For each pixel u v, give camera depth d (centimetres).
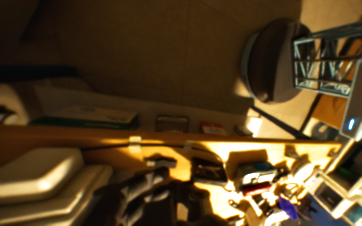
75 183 16.3
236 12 83.6
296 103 151.4
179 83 90.3
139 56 74.8
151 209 6.0
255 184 36.5
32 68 47.8
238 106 120.0
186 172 29.6
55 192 14.4
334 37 58.3
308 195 347.0
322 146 53.3
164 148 24.3
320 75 74.2
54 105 55.9
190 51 83.7
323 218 290.8
